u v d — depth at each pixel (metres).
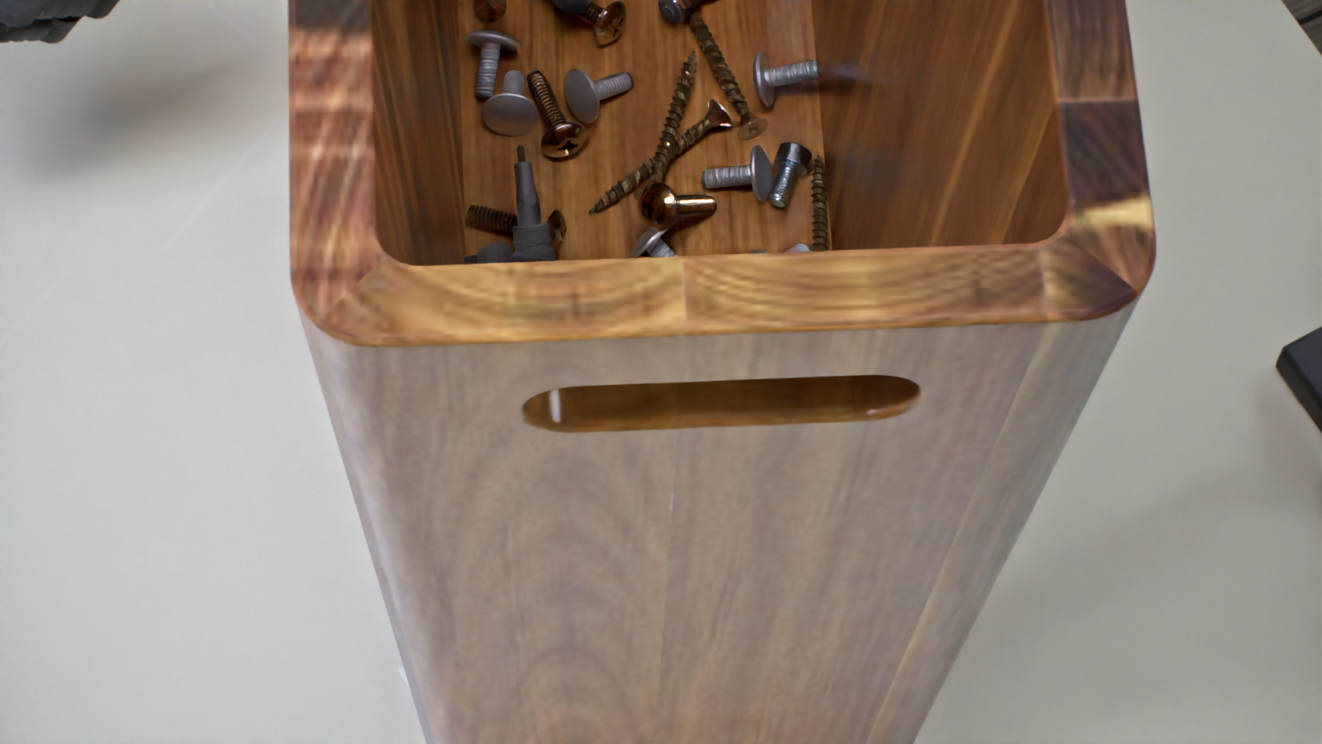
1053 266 0.607
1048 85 0.628
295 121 0.616
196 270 0.957
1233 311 0.960
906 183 0.805
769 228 0.947
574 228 0.946
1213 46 0.997
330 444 0.936
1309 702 0.911
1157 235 0.970
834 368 0.620
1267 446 0.942
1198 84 0.991
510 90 0.955
